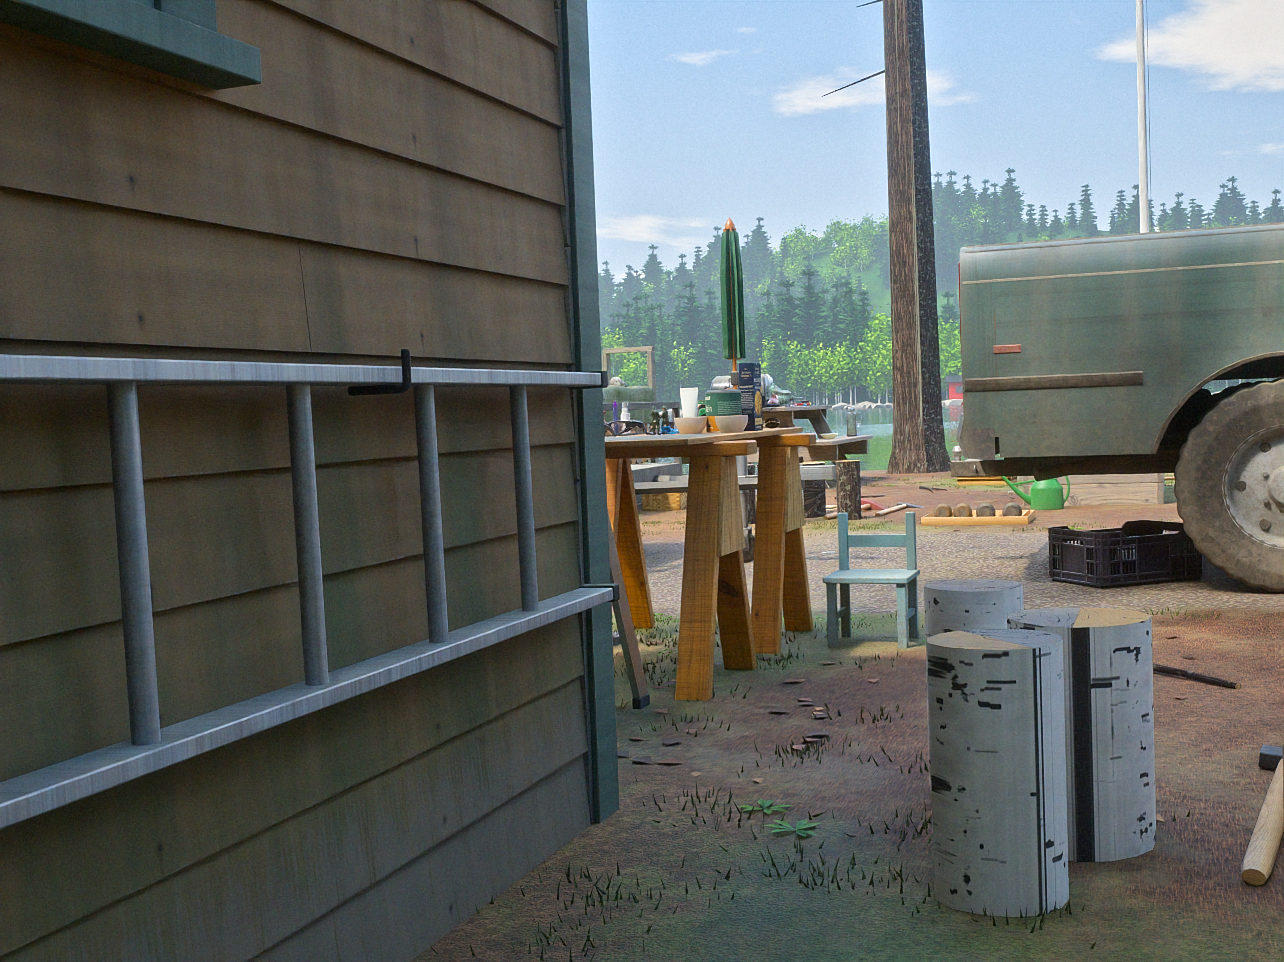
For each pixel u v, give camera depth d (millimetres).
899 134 14721
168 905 1531
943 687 2105
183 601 1553
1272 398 5130
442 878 2098
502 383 2145
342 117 1876
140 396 1504
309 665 1698
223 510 1633
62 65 1412
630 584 4915
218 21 1641
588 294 2622
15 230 1347
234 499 1654
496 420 2289
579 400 2591
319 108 1825
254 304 1691
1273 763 2802
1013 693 2056
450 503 2142
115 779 1337
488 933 2088
